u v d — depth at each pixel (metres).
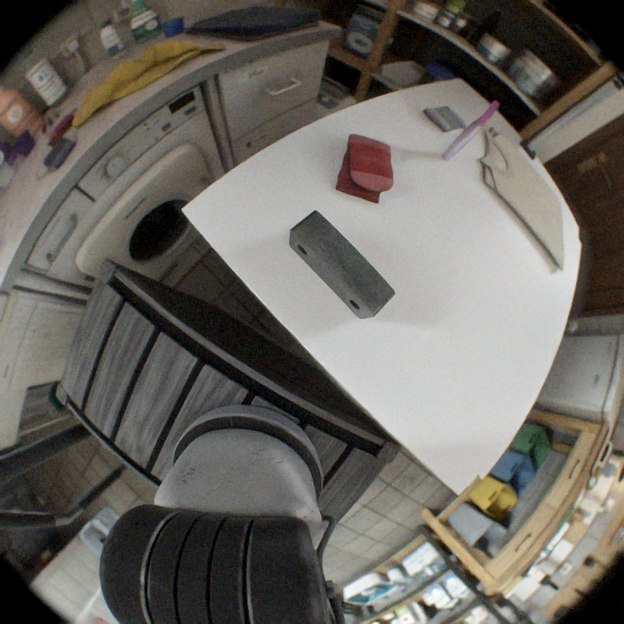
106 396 0.244
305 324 0.263
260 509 0.140
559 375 0.964
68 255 0.388
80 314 0.531
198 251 1.042
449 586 0.542
